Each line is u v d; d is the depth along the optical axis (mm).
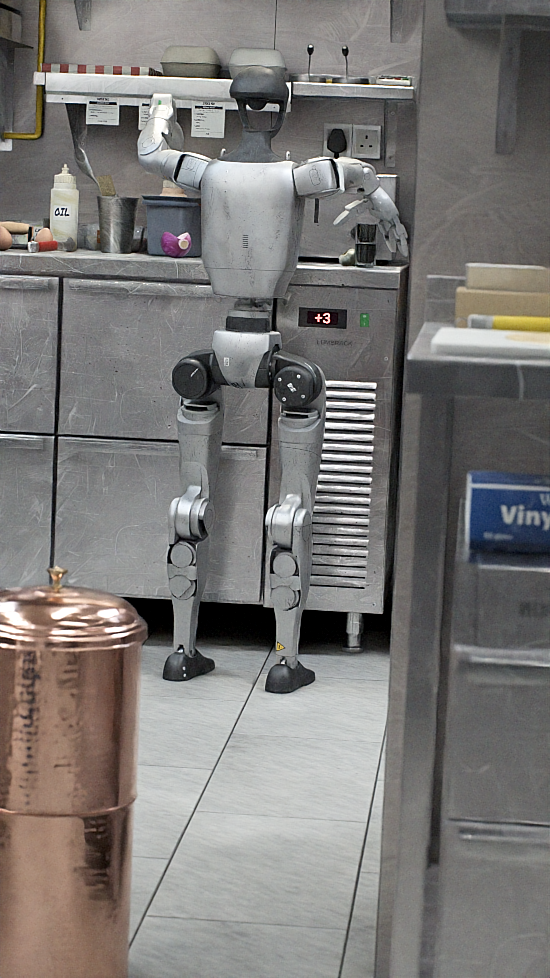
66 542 5421
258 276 4933
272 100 4959
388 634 5757
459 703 2470
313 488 5048
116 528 5407
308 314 5313
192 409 5089
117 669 3022
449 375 2376
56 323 5362
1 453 5409
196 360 5032
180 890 3570
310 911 3494
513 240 3056
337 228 5573
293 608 5028
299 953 3297
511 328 2734
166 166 5058
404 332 5877
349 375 5324
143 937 3337
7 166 6035
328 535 5372
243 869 3696
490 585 2452
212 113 5709
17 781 3003
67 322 5359
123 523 5404
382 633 5766
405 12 5901
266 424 5348
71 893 3028
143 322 5344
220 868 3696
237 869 3694
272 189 4896
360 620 5493
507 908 2493
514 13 2777
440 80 3040
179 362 5037
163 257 5462
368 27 5913
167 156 5071
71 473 5401
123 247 5655
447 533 3074
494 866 2488
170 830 3903
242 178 4915
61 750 2996
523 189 3047
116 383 5366
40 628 2981
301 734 4643
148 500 5393
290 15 5926
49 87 5720
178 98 5705
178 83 5692
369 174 5250
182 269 5316
